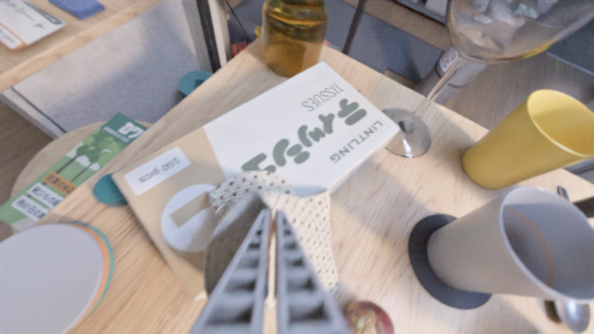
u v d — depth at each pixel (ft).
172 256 0.555
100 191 0.715
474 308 0.740
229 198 0.623
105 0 1.855
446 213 0.887
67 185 1.582
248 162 0.686
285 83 0.838
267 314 0.673
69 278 0.607
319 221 0.621
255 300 0.221
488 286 0.600
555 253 0.611
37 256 0.618
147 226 0.577
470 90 6.017
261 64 1.093
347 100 0.842
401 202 0.882
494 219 0.539
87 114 2.005
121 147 1.747
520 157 0.770
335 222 0.815
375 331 0.562
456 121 1.101
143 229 0.725
